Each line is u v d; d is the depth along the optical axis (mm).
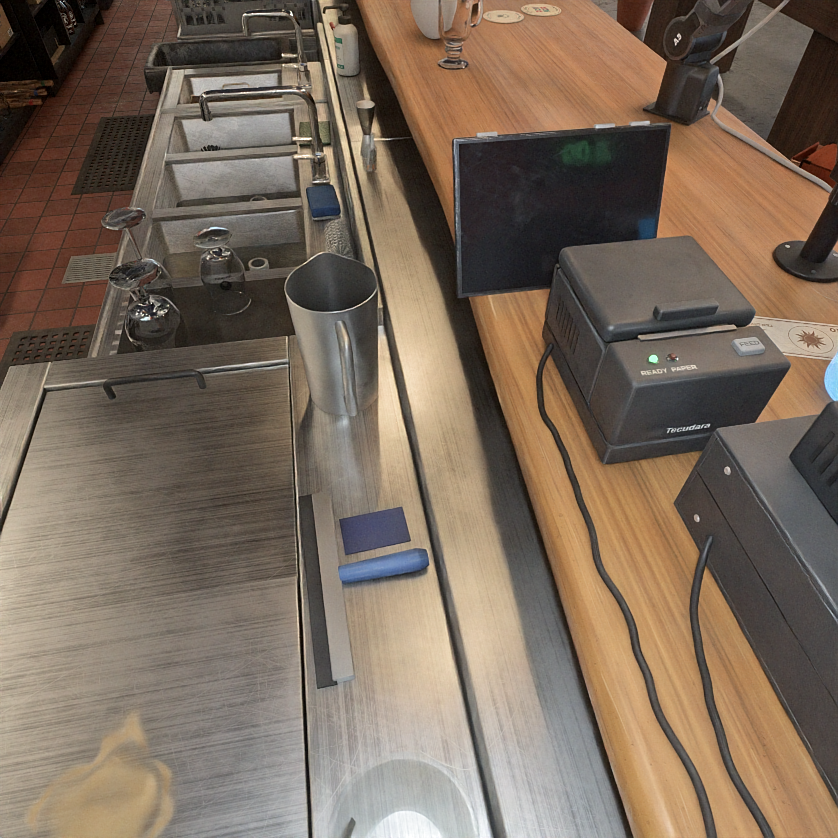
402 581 738
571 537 519
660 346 514
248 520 805
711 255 804
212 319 1185
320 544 753
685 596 483
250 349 1017
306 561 744
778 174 955
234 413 932
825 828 380
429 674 665
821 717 388
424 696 649
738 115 3704
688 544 514
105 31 4705
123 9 5088
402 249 1121
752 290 753
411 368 909
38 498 826
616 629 465
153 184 1553
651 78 1225
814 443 410
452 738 622
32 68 3694
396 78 1241
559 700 595
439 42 1364
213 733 622
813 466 414
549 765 557
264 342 1029
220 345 1024
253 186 1737
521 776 551
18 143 3401
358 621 704
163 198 1581
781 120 3045
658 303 538
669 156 995
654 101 1147
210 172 1687
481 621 648
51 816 574
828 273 765
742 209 883
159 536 788
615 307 533
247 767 602
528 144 638
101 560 765
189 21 2405
